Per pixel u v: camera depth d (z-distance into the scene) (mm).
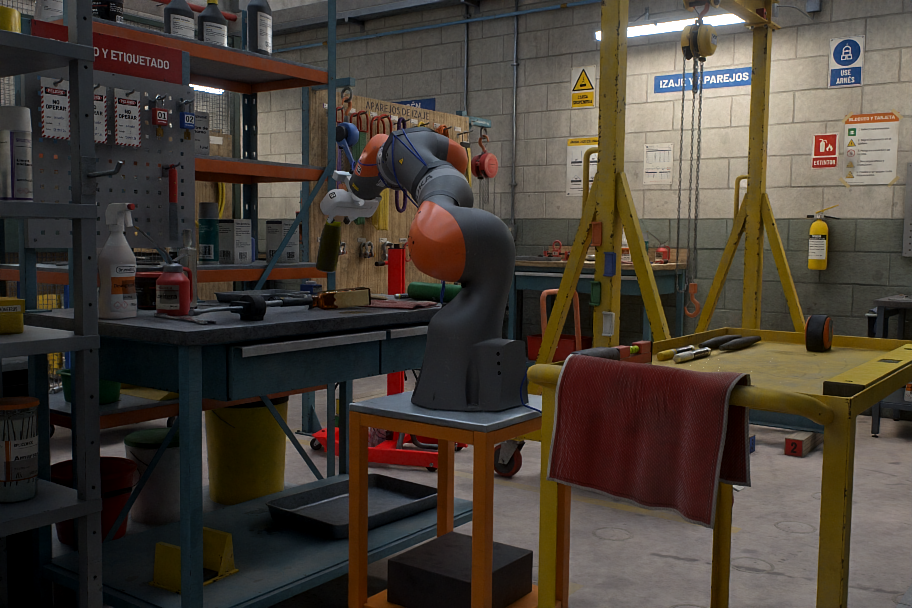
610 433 1151
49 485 2088
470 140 7196
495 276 2023
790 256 5788
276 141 8495
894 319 5454
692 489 1087
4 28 1869
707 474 1077
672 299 6273
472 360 1999
